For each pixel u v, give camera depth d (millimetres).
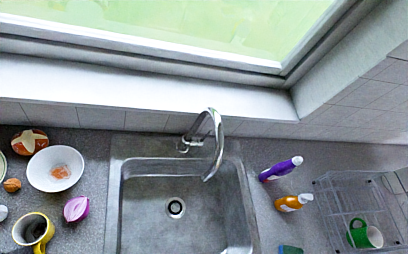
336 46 835
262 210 918
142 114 809
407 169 1117
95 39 729
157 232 920
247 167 992
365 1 690
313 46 854
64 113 755
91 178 780
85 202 697
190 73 888
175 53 814
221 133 589
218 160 593
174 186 1030
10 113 725
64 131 826
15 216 668
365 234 874
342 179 1097
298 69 935
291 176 1042
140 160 880
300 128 1050
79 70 763
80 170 744
